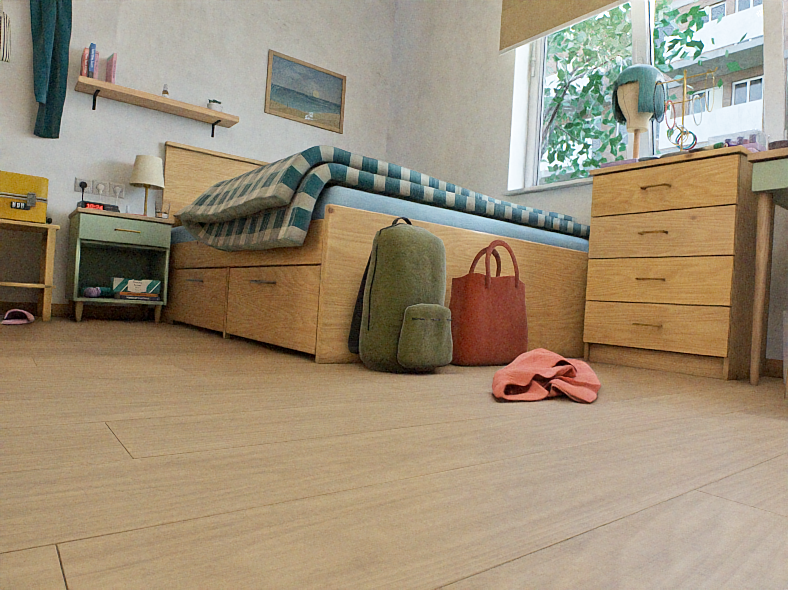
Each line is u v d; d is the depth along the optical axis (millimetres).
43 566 358
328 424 829
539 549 439
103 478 532
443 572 391
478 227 1997
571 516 514
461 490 570
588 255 2226
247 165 3392
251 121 3443
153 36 3059
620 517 518
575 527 488
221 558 390
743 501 583
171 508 472
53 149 2783
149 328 2449
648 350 2033
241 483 547
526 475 635
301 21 3627
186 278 2639
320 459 647
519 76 3139
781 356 1993
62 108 2739
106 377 1105
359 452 688
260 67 3463
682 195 1930
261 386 1126
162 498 493
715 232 1834
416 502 527
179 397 956
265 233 1695
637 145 2237
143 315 3033
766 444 869
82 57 2795
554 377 1248
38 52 2656
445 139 3566
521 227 2160
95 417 771
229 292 2162
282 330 1762
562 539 460
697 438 886
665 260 1968
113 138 2957
